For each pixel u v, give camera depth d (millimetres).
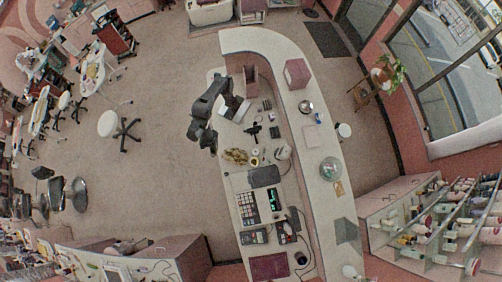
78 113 1950
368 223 1051
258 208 1036
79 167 1728
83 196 1581
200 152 1927
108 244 1293
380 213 1072
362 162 1994
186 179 1838
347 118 2139
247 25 2488
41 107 1200
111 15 1498
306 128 936
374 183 1928
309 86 1010
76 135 1850
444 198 1026
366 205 1371
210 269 1410
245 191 1068
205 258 1410
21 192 806
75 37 1860
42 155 1651
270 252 1019
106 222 1582
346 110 2169
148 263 841
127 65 2215
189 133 665
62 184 1201
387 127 2135
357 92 2063
